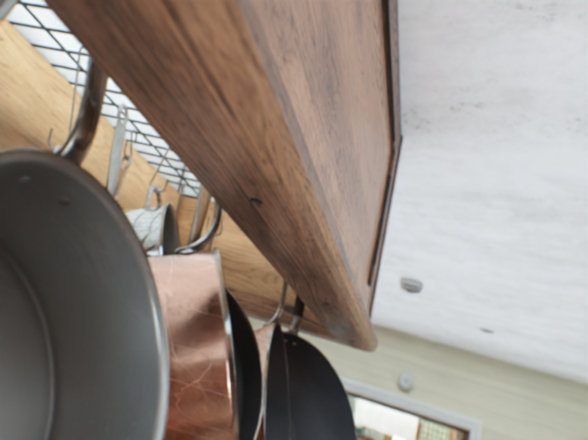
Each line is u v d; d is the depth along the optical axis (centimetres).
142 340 37.3
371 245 114.5
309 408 115.4
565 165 121.7
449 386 403.8
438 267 226.7
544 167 125.3
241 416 71.0
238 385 72.4
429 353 411.9
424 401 404.9
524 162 125.9
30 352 38.3
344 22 58.9
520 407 391.0
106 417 37.0
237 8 22.9
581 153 115.3
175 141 35.5
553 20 83.6
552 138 113.4
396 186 161.5
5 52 78.2
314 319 122.4
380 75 89.9
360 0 65.2
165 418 35.4
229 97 27.4
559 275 190.4
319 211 44.4
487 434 391.4
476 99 108.8
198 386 41.6
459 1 85.9
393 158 123.5
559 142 114.0
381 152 106.7
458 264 214.4
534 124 110.7
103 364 38.3
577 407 383.8
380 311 364.8
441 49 97.9
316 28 48.7
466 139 124.3
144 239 85.1
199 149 35.5
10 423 35.8
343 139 68.3
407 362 413.6
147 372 36.8
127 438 35.4
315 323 122.1
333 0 53.0
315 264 56.6
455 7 87.3
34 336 38.9
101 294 38.1
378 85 89.5
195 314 43.4
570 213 143.1
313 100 51.5
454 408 399.7
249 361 71.6
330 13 52.6
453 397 401.5
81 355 39.1
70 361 39.4
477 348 384.1
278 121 30.9
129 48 25.7
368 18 72.0
